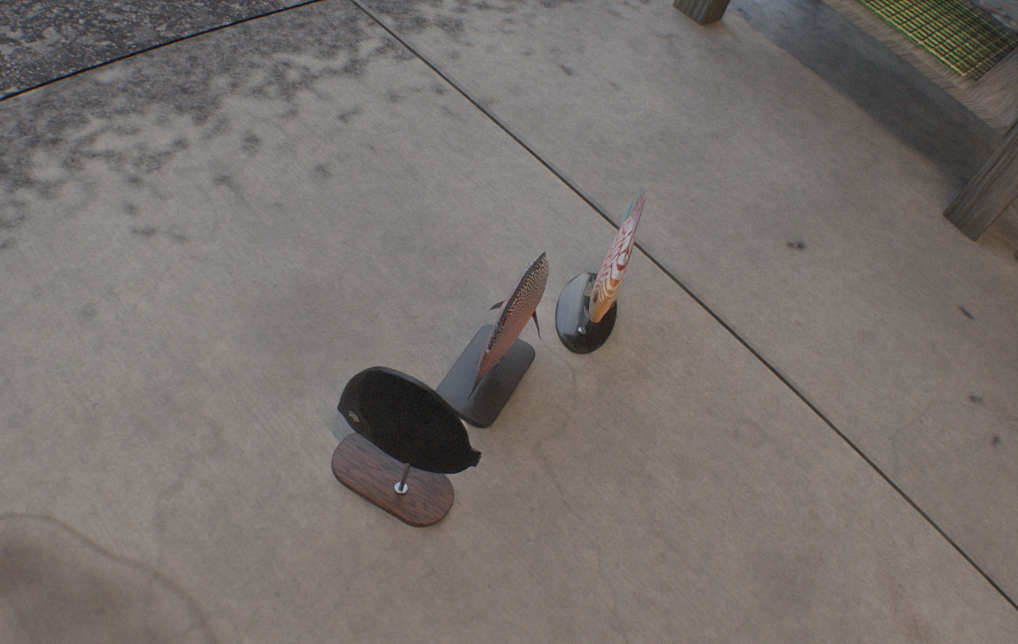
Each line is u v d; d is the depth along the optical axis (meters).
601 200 1.020
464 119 1.057
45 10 1.018
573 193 1.016
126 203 0.844
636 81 1.209
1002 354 1.035
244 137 0.946
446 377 0.794
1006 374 1.012
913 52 1.140
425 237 0.913
